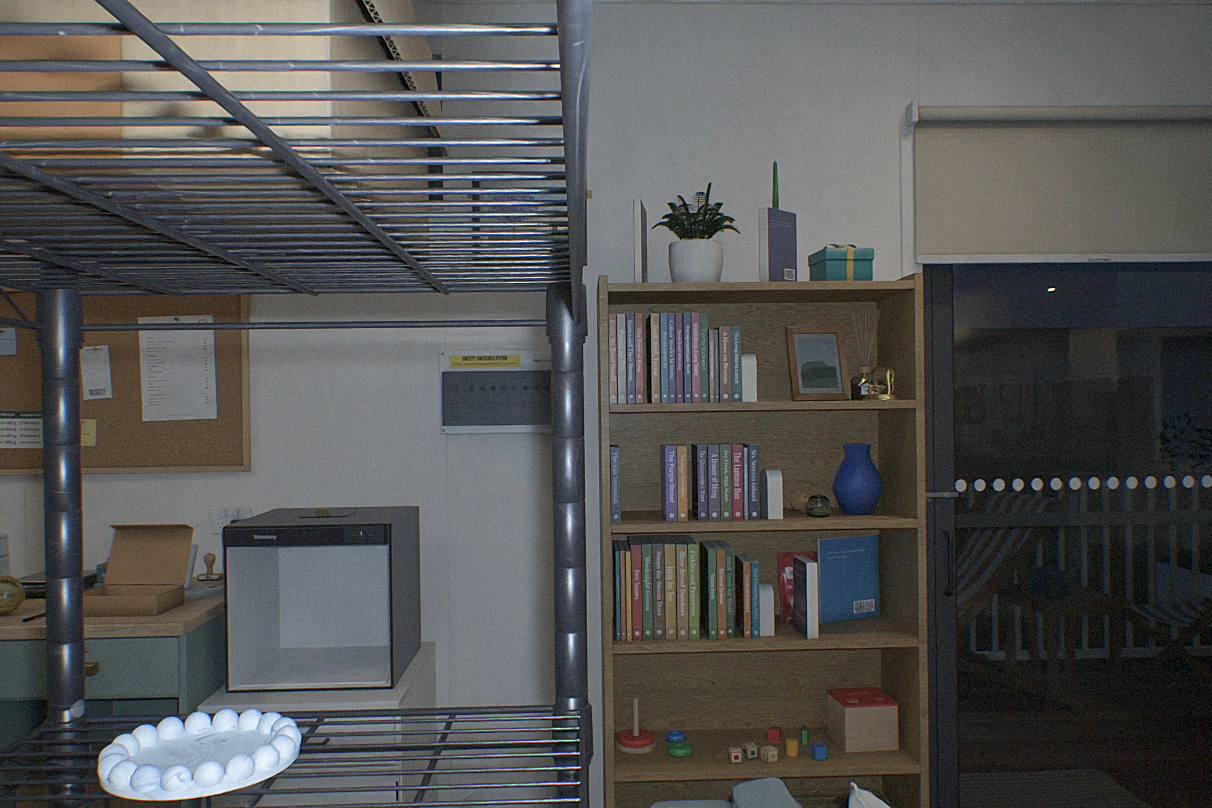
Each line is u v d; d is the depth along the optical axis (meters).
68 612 0.712
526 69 0.258
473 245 2.715
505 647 2.745
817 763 2.472
